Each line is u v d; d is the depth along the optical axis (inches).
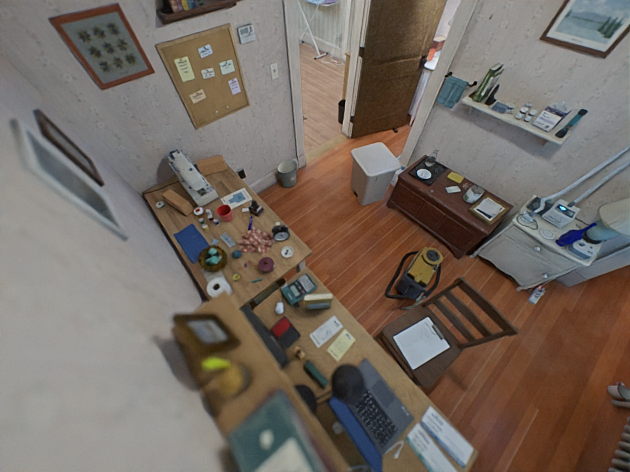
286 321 51.96
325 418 43.26
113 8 47.14
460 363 73.29
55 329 14.20
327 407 44.12
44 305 14.64
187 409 20.90
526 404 67.56
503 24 61.11
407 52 103.01
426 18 94.38
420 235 98.31
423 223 95.70
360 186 100.64
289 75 82.95
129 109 59.90
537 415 66.20
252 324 42.95
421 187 86.46
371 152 95.38
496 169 82.12
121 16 48.57
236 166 94.09
